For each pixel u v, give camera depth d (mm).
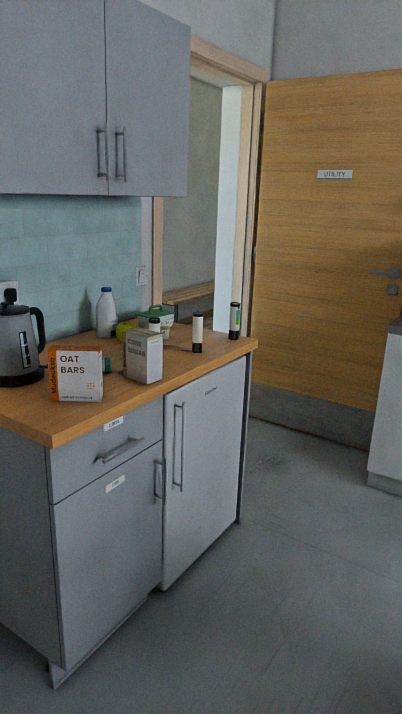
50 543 1316
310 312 3018
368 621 1803
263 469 2800
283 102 2802
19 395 1410
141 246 2283
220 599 1884
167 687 1536
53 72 1346
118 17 1495
